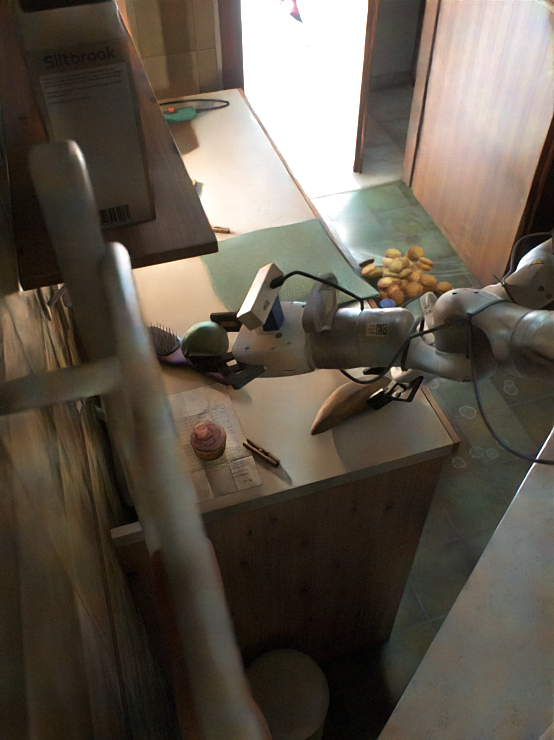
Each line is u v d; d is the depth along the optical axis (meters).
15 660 0.366
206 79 2.566
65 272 0.453
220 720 0.261
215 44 2.485
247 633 1.490
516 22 2.211
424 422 1.198
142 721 0.894
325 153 3.519
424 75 2.901
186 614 0.290
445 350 0.751
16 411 0.437
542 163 2.261
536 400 2.399
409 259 2.921
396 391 1.142
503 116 2.392
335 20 3.668
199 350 0.881
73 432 0.910
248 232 1.565
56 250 0.440
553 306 2.728
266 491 1.105
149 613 1.272
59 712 0.437
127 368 0.387
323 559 1.339
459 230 2.876
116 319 0.414
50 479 0.626
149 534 0.716
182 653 0.577
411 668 1.787
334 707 1.683
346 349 0.792
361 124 3.191
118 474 1.179
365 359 0.793
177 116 1.873
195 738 0.538
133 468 0.625
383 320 0.777
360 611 1.609
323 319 0.774
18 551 0.438
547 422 2.333
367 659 1.804
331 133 3.656
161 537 0.318
